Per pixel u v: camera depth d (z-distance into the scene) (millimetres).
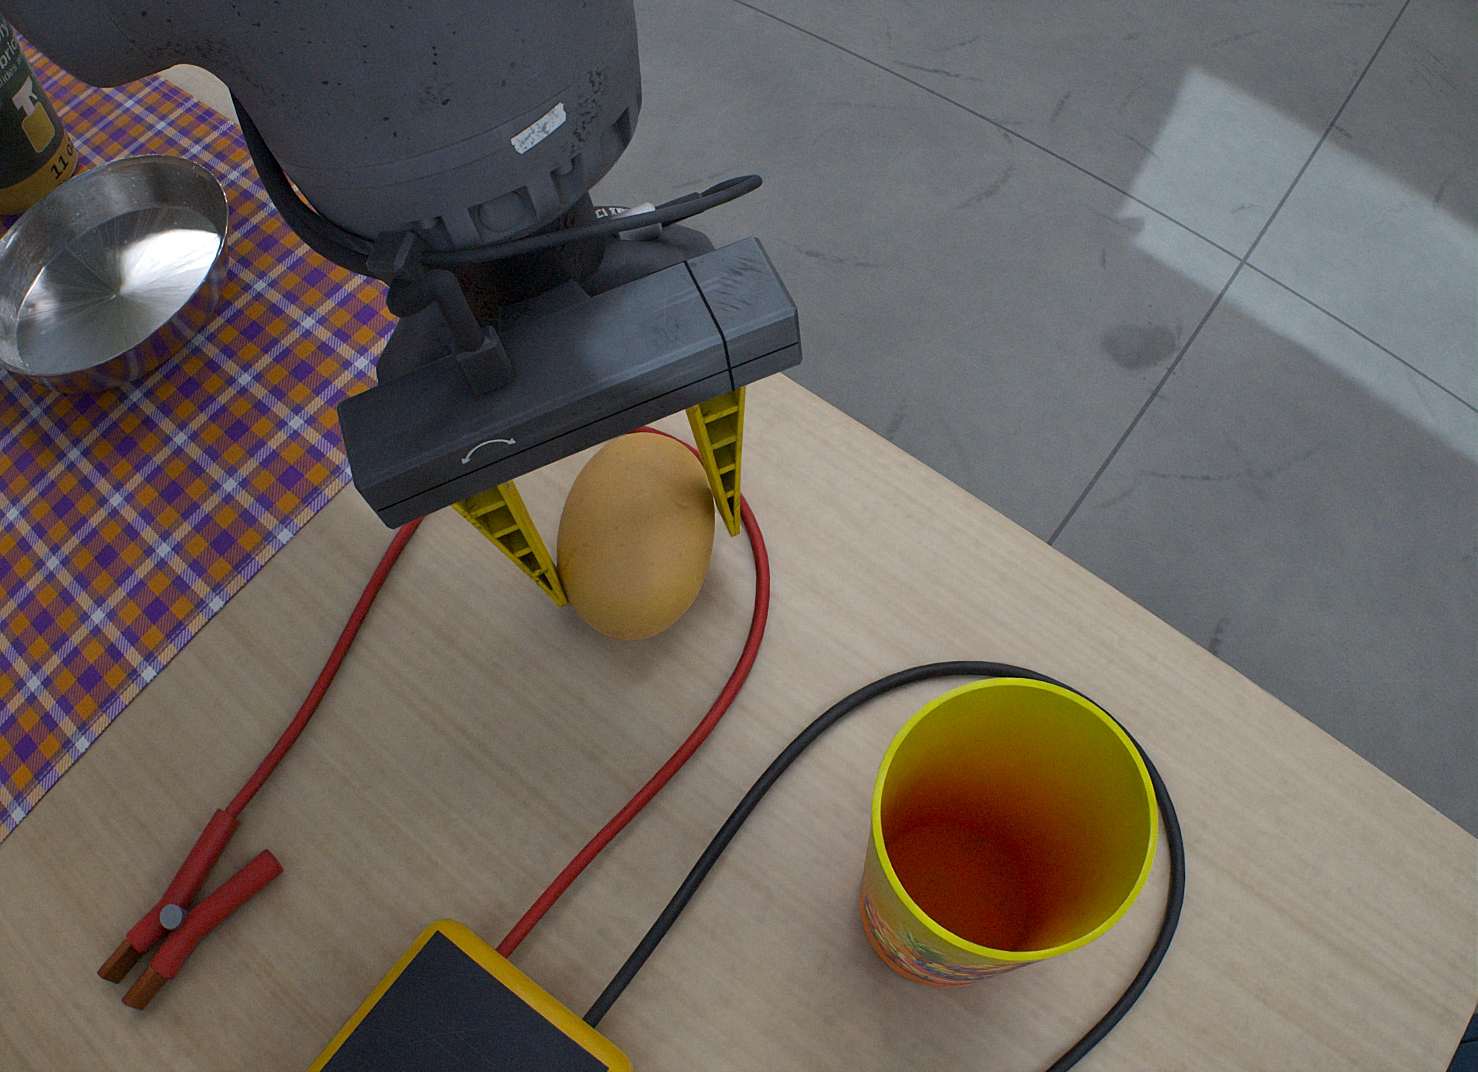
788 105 1929
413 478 293
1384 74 2050
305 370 532
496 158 256
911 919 301
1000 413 1615
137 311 536
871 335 1680
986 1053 387
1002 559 485
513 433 294
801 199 1815
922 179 1842
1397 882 413
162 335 502
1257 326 1703
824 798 435
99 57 213
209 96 639
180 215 569
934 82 1967
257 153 278
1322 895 412
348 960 401
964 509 496
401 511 303
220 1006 390
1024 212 1809
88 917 403
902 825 412
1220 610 1466
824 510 496
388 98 235
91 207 560
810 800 434
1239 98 1979
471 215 273
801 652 464
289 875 416
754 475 504
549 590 432
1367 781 434
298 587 476
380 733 445
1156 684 457
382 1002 361
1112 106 1949
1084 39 2047
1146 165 1874
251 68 228
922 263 1750
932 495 500
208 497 497
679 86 1954
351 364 533
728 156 1864
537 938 408
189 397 525
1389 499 1552
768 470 505
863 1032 392
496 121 248
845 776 439
